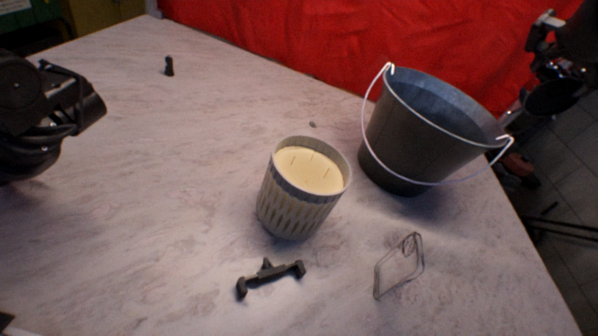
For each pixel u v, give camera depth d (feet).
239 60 3.147
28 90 0.831
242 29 3.244
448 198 2.585
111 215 1.451
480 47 2.965
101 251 1.317
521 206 7.016
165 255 1.399
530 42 1.213
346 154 2.542
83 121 1.071
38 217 1.330
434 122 2.614
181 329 1.206
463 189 2.785
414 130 1.858
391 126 1.997
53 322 1.086
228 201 1.754
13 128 0.840
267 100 2.746
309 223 1.578
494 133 2.136
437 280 1.861
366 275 1.706
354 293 1.595
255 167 2.042
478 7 2.742
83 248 1.300
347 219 1.980
